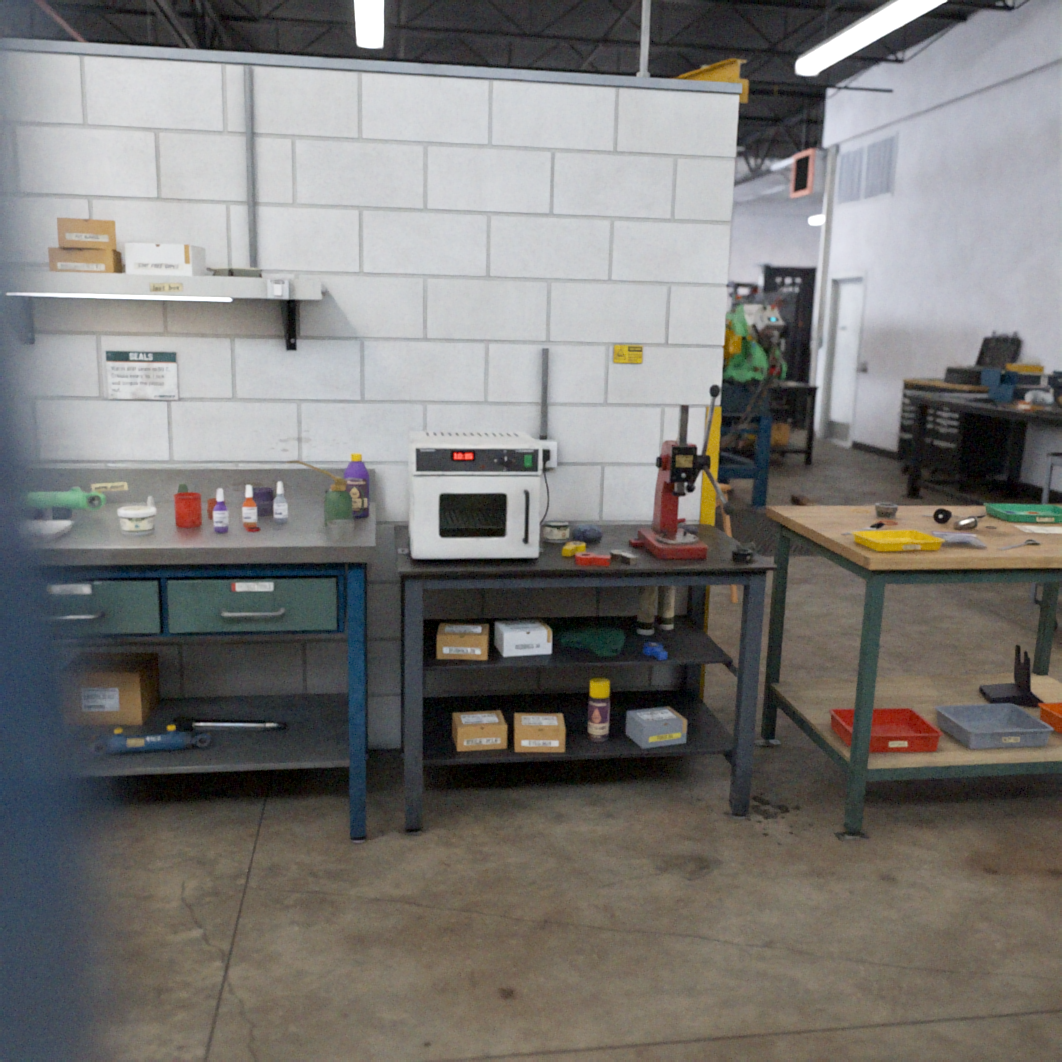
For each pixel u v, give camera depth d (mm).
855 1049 2147
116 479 3206
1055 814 3214
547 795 3254
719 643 4842
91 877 184
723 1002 2285
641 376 3433
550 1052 2115
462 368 3341
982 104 9953
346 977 2337
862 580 6112
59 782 166
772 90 13457
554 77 3194
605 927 2555
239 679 3443
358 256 3223
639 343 3412
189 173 3103
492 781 3343
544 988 2317
